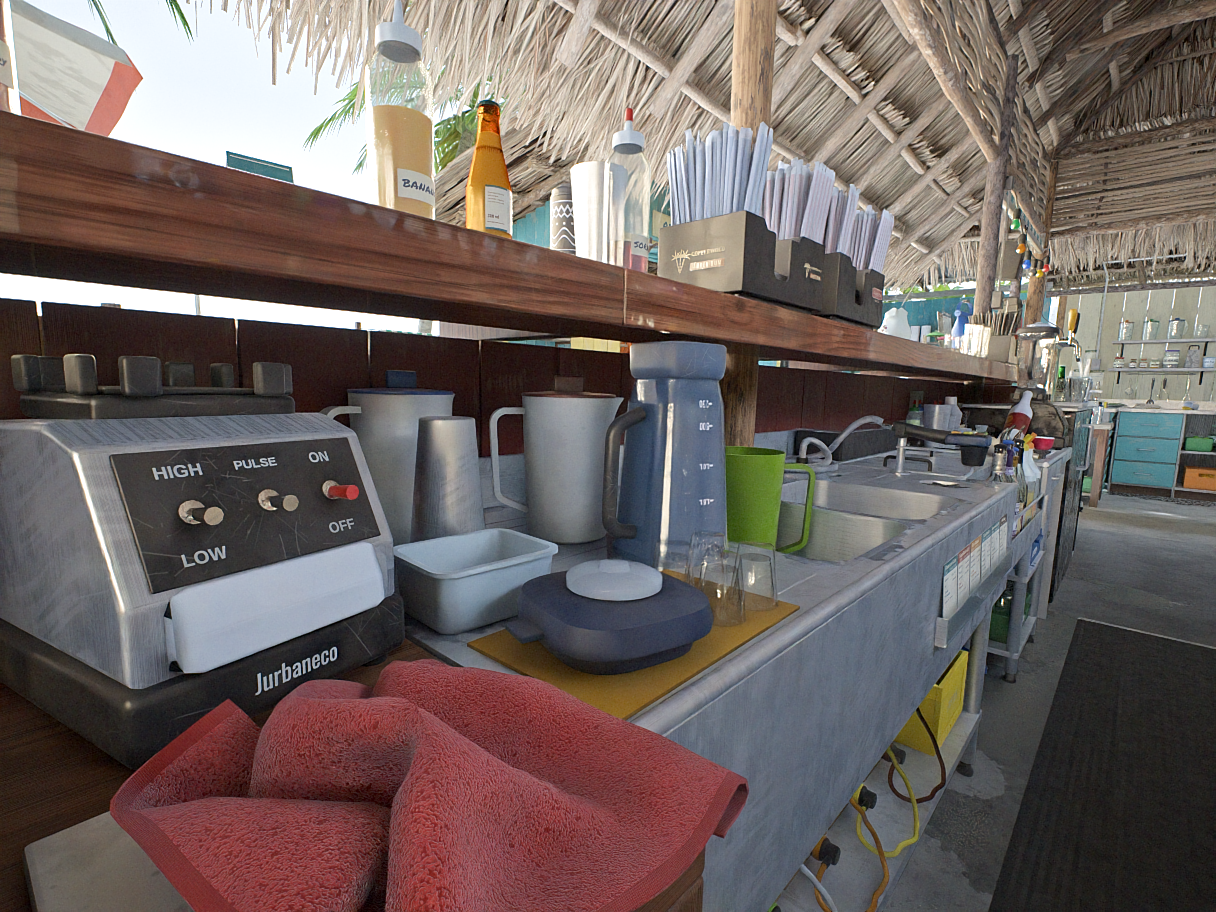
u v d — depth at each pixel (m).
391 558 0.448
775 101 2.607
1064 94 3.795
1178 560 3.645
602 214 0.904
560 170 4.020
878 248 1.250
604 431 0.796
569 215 1.107
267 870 0.197
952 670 1.386
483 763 0.239
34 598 0.351
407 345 0.901
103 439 0.323
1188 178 3.959
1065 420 2.453
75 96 2.422
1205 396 6.138
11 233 0.299
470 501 0.653
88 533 0.306
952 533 0.966
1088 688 2.002
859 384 2.334
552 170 4.098
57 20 1.863
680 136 2.655
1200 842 1.317
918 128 3.284
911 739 1.353
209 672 0.332
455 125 8.390
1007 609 2.241
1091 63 3.780
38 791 0.303
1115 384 6.613
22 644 0.362
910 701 0.870
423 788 0.213
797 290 0.998
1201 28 3.927
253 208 0.376
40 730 0.355
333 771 0.243
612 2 2.032
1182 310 6.202
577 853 0.250
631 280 0.651
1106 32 3.244
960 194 4.256
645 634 0.425
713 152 0.888
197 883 0.193
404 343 0.897
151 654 0.310
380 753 0.242
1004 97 3.044
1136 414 6.060
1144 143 4.225
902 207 4.003
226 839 0.204
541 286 0.557
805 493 1.424
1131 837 1.327
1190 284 6.131
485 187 0.763
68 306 0.615
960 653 1.493
